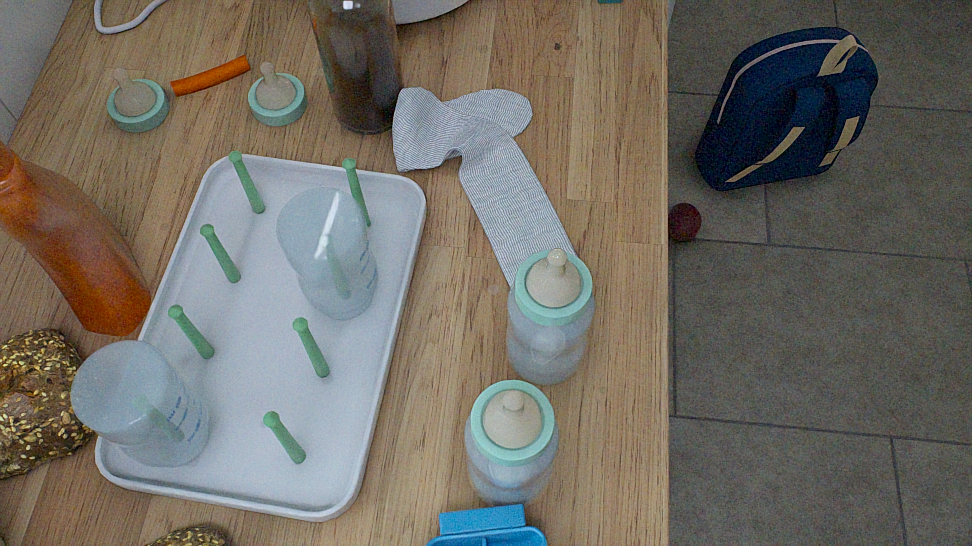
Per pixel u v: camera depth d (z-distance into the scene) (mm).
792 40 1561
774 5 2093
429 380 665
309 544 607
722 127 1685
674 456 1556
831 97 1597
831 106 1619
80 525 616
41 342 652
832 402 1602
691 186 1841
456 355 675
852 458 1550
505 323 688
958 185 1832
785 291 1715
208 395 656
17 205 537
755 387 1618
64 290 663
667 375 664
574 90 803
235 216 735
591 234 727
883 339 1662
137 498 624
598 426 645
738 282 1726
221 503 606
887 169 1855
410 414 652
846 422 1583
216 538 590
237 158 666
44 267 641
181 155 773
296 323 582
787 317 1687
